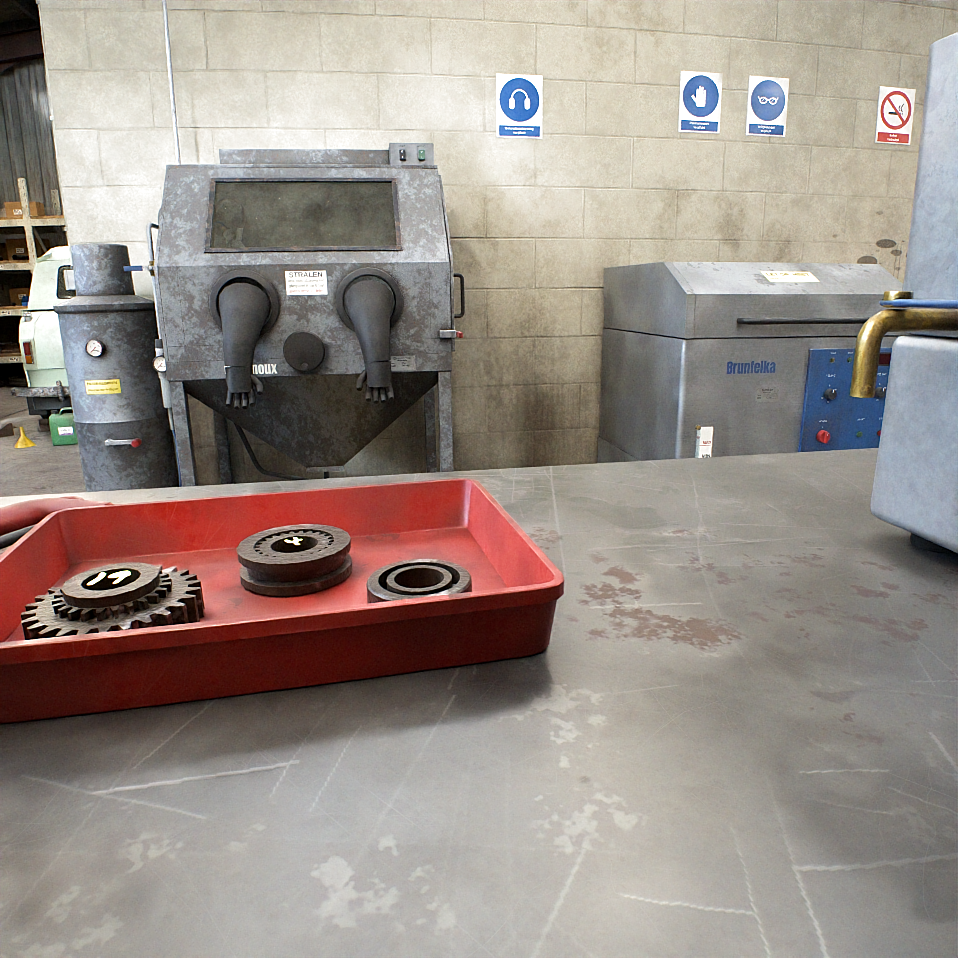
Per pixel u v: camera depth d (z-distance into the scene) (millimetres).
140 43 2484
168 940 161
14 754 230
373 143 2718
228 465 2851
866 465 605
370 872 183
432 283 2228
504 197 2860
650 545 421
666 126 2894
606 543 425
